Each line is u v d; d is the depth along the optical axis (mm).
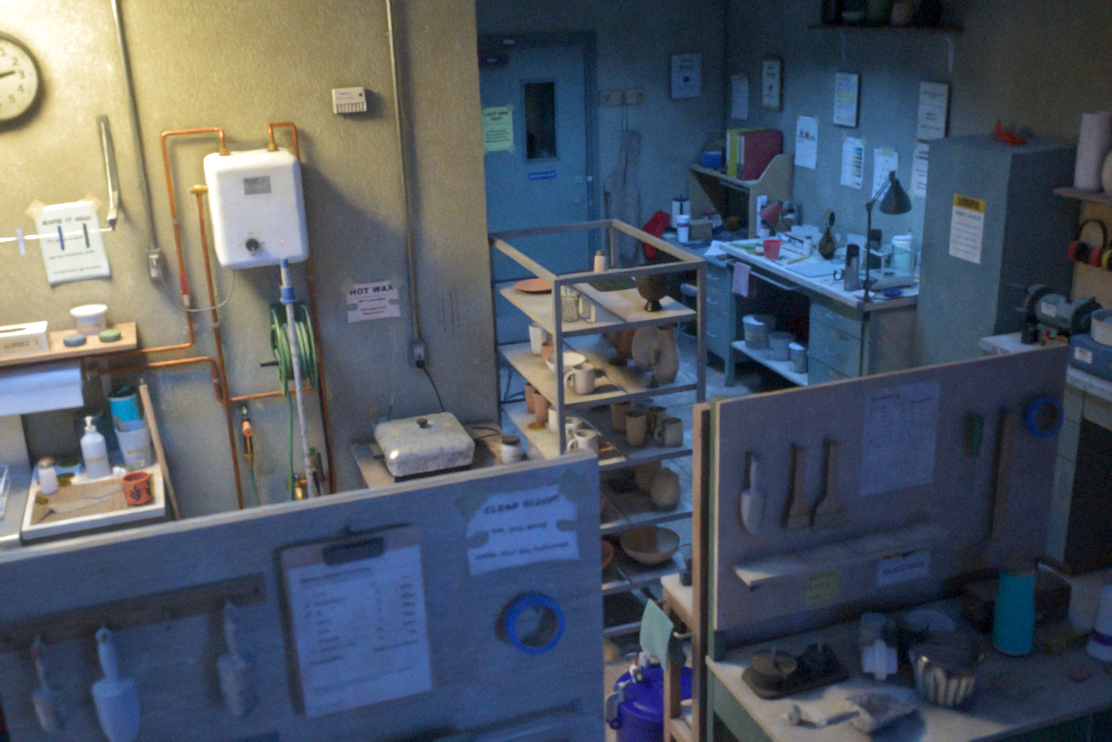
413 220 4210
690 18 7631
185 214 3944
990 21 5343
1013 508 3012
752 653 2896
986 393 2863
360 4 3920
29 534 3525
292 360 3932
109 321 3970
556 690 2097
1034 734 2604
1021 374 2881
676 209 7817
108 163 3650
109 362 4013
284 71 3906
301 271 4134
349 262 4181
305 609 1851
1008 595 2787
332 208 4101
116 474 3872
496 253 7698
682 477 5845
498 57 7246
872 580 2930
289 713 1932
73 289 3900
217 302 4070
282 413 4273
